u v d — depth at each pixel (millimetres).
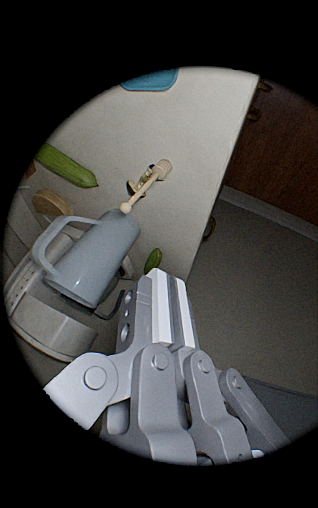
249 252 956
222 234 979
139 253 485
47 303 453
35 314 342
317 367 714
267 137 869
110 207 361
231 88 147
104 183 309
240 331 729
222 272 855
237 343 702
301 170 944
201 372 58
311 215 1149
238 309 776
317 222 1173
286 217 1164
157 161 243
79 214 422
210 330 705
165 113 186
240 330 731
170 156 231
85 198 362
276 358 701
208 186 252
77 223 463
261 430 58
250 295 824
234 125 177
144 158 245
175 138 208
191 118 184
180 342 63
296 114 728
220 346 682
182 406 65
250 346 706
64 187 352
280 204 1168
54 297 475
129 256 521
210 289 796
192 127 192
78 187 339
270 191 1118
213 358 655
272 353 709
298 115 728
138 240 432
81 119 212
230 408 548
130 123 206
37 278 395
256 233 1042
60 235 455
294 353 727
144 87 153
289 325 789
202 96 161
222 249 926
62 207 386
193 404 51
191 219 316
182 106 175
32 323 331
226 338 703
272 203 1183
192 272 819
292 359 712
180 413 62
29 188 381
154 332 60
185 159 228
